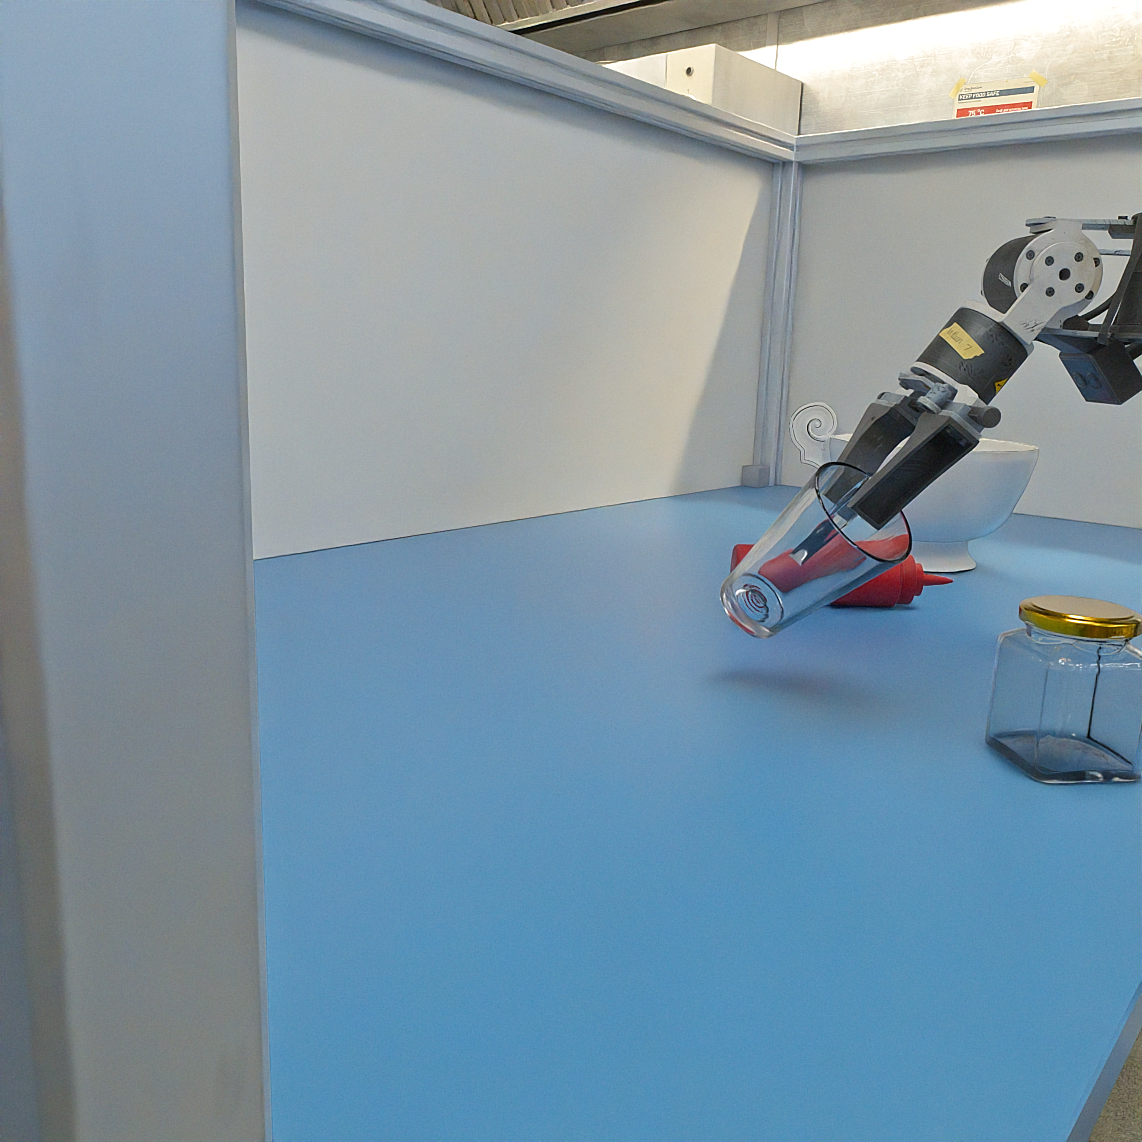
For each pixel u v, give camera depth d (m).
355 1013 0.366
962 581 1.113
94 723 0.056
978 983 0.396
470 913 0.433
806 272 1.798
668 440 1.659
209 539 0.060
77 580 0.054
